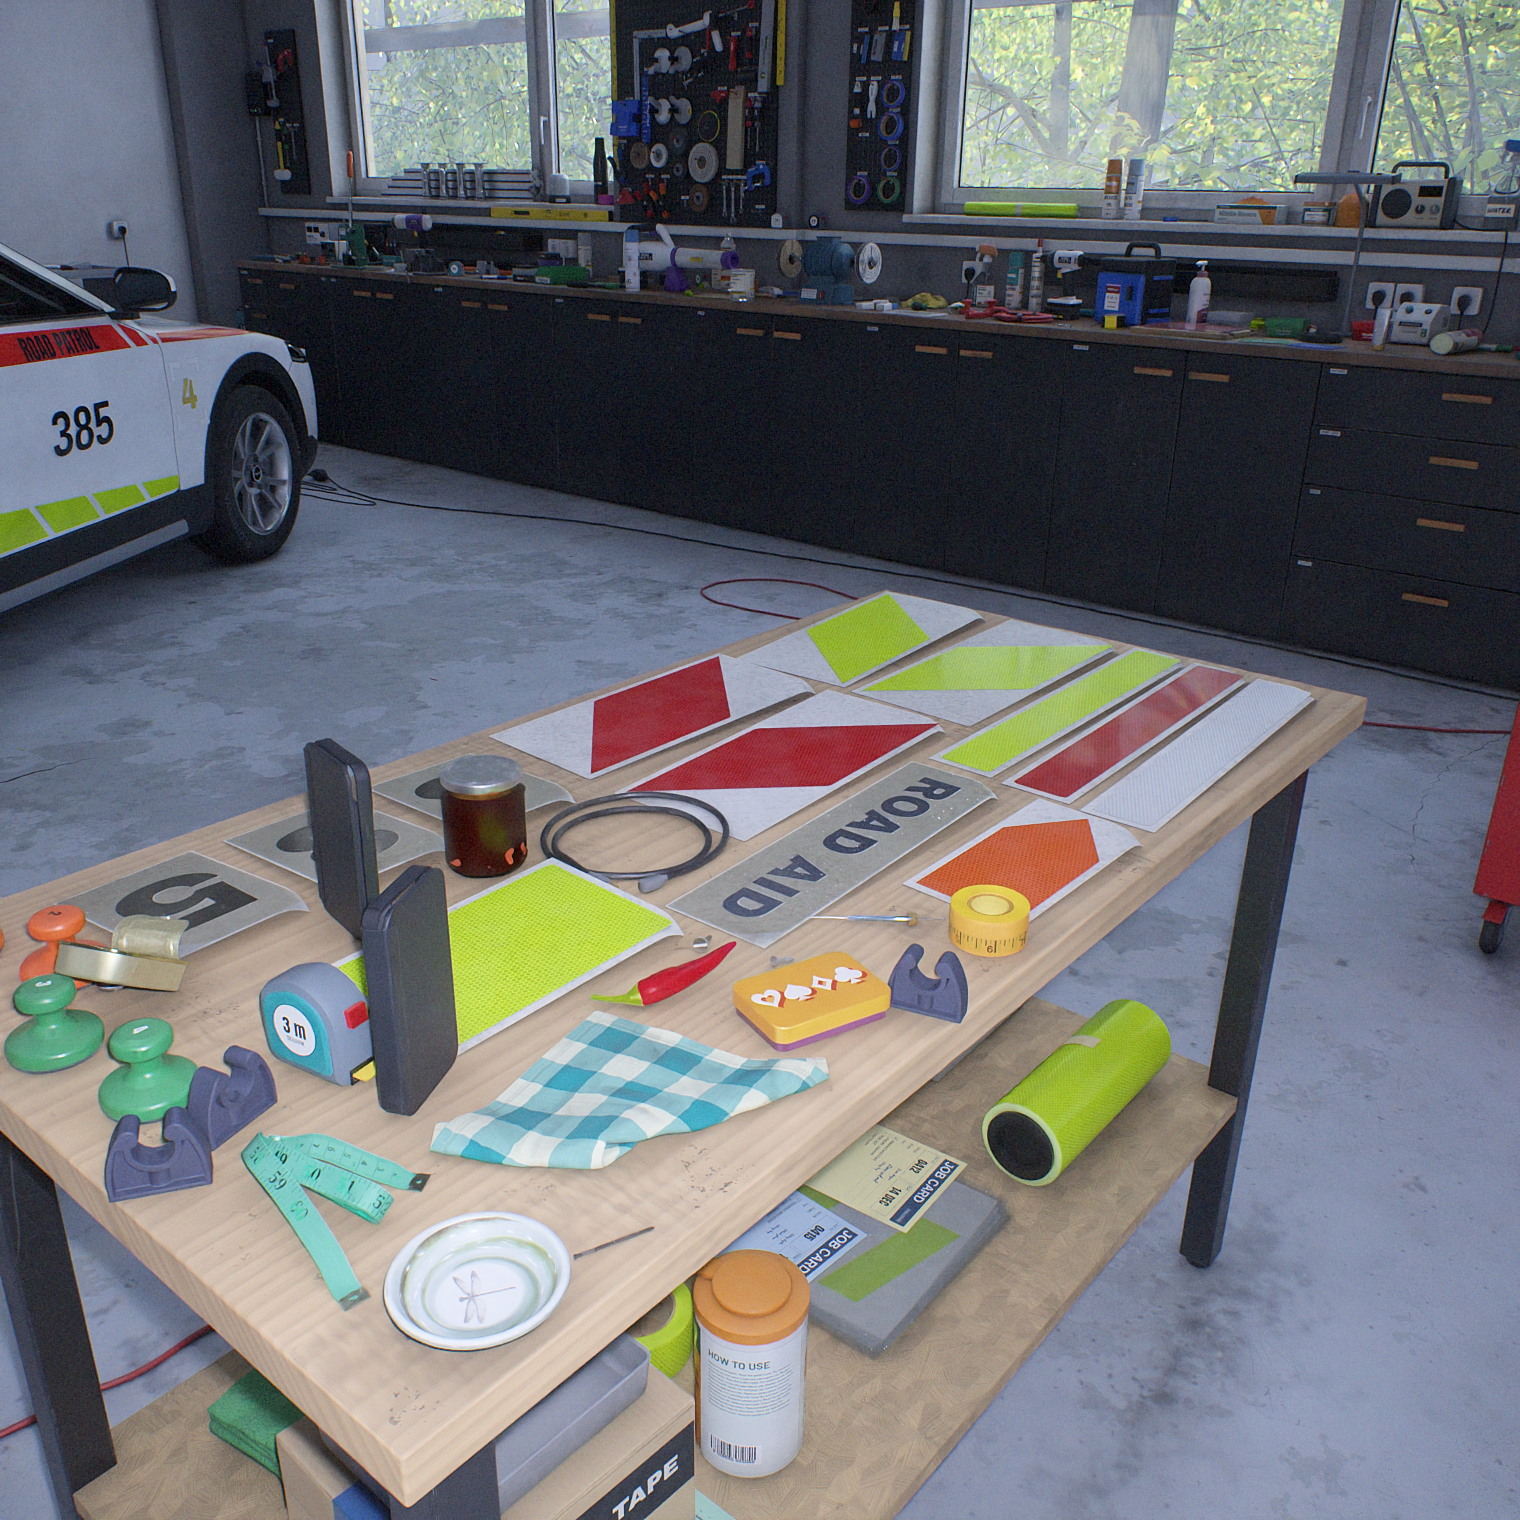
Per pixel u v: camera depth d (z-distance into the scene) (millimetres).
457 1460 682
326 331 7547
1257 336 4641
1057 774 1409
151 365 4575
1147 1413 1717
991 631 1833
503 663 4337
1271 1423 1706
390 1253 774
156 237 8283
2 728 3774
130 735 3740
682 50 6124
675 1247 785
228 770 3530
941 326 5094
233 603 4903
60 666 4254
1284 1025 2519
